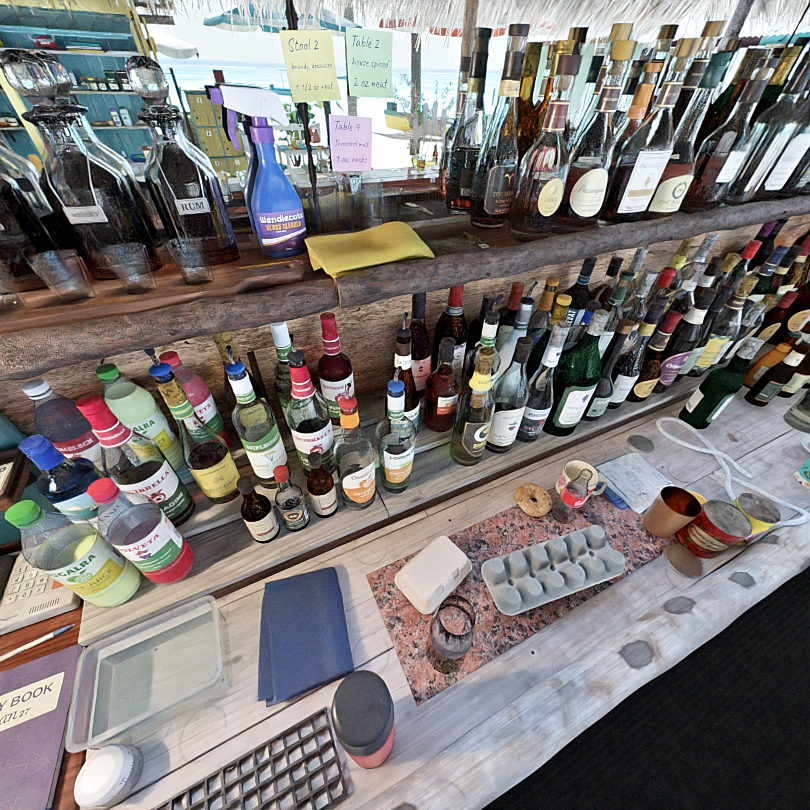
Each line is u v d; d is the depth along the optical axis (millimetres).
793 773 1260
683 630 669
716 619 691
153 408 729
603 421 1053
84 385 720
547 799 1196
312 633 683
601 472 975
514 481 969
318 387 977
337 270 559
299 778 560
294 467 875
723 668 1470
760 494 957
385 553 818
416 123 662
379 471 905
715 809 1193
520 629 710
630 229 764
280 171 575
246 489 656
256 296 518
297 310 546
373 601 744
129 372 736
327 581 740
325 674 634
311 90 569
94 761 527
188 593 689
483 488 951
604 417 1065
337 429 933
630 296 1352
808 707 1389
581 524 877
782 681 1445
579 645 696
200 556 740
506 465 934
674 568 797
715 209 867
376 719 408
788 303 1232
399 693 637
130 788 543
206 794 539
